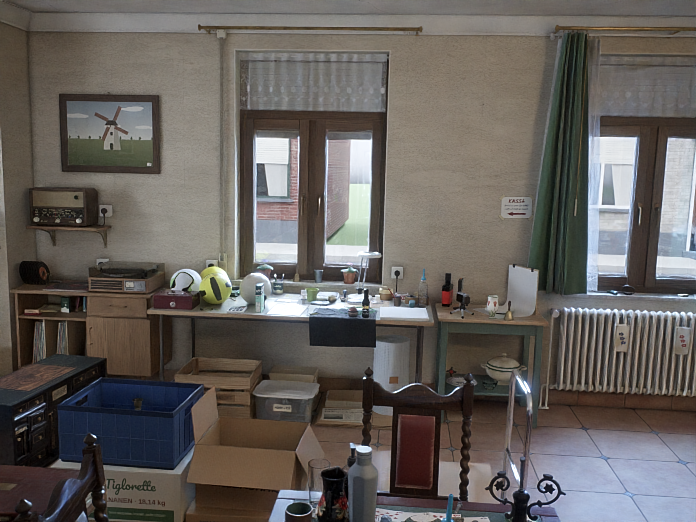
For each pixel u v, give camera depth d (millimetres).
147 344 4606
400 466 2353
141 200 4925
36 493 1776
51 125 4904
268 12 4541
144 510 2591
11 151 4681
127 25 4720
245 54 4766
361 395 4697
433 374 4922
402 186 4749
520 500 1360
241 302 4522
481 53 4576
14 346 4803
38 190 4767
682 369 4695
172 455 2573
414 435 2341
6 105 4603
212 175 4854
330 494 1705
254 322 4983
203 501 2647
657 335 4640
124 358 4634
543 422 4515
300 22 4594
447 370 4763
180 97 4794
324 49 4662
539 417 4604
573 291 4480
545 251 4554
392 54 4627
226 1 4260
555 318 4788
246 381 4363
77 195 4753
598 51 4435
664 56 4558
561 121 4330
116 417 2581
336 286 4872
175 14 4624
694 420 4620
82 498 1654
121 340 4618
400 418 2353
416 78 4636
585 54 4315
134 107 4826
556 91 4330
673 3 4034
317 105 4786
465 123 4651
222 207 4859
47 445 3733
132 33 4759
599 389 4715
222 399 4391
